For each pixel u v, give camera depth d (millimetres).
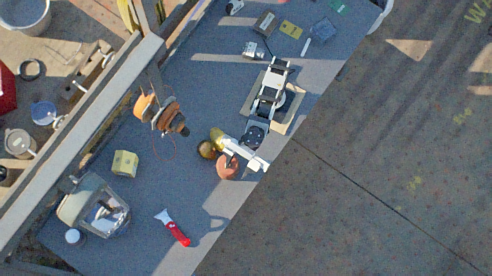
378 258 3921
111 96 1945
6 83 3078
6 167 3049
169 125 2442
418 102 4092
